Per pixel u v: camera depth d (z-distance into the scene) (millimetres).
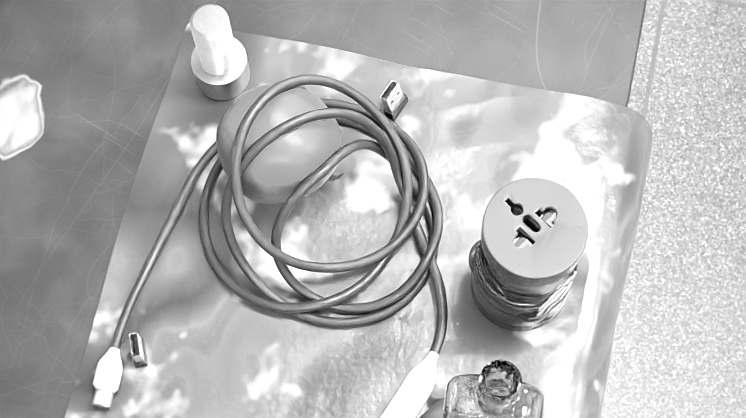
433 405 711
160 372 721
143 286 732
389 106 755
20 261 744
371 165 757
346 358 722
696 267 1571
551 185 657
